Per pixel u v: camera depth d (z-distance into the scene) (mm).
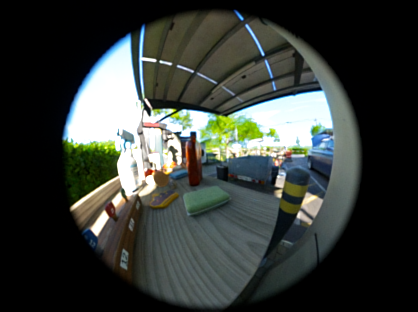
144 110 1218
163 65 594
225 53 552
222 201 147
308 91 668
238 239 69
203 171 3670
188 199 143
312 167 1710
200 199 144
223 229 91
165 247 52
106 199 86
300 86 577
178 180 321
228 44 381
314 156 1532
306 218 408
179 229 88
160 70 671
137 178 185
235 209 136
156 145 1228
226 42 350
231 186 247
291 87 744
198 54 554
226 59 676
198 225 100
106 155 531
